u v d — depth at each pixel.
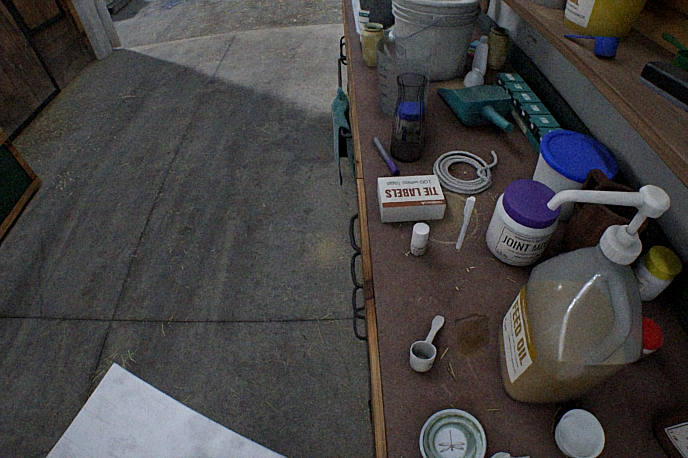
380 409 0.540
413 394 0.553
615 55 0.539
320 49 3.493
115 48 4.040
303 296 1.708
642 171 0.696
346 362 1.494
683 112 0.443
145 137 2.634
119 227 2.032
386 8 2.077
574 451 0.461
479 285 0.678
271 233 1.964
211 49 3.678
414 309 0.652
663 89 0.465
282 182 2.223
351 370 1.470
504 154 0.929
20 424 1.294
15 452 1.226
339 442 1.282
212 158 2.410
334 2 4.547
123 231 2.010
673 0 0.576
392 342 0.613
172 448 0.486
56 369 1.456
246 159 2.384
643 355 0.532
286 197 2.138
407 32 1.101
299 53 3.450
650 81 0.482
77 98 3.209
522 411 0.521
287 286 1.746
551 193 0.648
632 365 0.549
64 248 1.937
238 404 1.382
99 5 3.588
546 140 0.746
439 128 1.008
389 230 0.774
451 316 0.639
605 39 0.525
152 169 2.370
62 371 1.451
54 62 3.261
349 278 1.765
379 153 0.941
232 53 3.557
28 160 2.559
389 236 0.763
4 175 2.009
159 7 5.098
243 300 1.701
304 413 1.358
